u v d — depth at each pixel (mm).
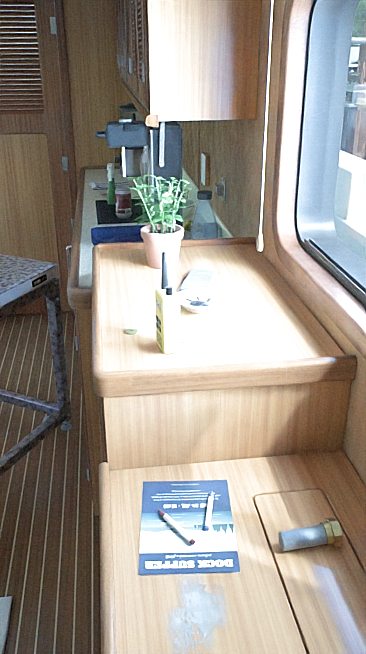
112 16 3291
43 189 3635
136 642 792
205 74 1595
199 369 1043
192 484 1075
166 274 1101
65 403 2679
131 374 1029
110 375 1025
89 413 1981
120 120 1794
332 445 1165
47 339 3612
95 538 2155
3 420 2834
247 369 1052
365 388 1052
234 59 1590
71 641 1784
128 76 2376
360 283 1160
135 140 1790
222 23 1550
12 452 2426
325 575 891
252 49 1585
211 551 933
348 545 944
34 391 3071
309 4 1276
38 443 2670
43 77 3370
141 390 1041
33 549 2109
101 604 829
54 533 2178
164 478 1092
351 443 1130
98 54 3359
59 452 2611
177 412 1086
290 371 1066
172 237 1509
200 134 2591
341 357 1077
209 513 995
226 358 1113
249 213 1809
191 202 2593
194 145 2772
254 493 1055
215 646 787
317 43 1317
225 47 1575
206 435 1116
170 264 1553
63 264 3834
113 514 1008
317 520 994
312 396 1111
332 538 921
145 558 920
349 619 823
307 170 1432
